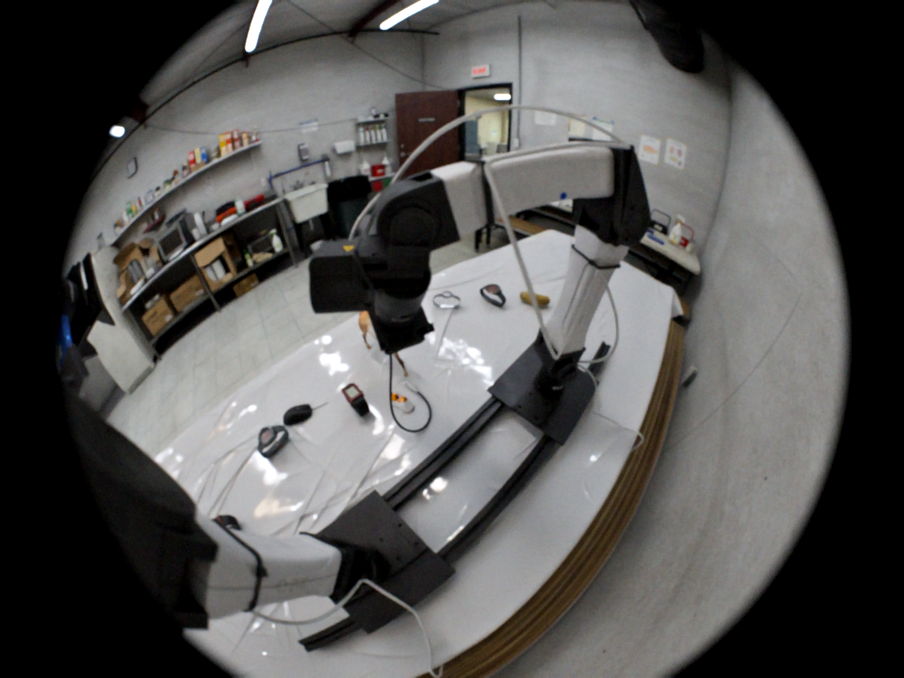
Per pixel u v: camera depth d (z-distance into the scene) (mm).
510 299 798
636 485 602
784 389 172
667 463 662
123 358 935
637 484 603
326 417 504
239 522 294
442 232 197
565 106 1729
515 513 368
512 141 2484
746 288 516
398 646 177
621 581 361
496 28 1328
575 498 370
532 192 196
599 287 307
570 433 436
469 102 5170
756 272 431
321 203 2477
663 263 1818
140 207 764
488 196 185
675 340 1077
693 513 320
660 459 746
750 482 175
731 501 205
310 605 211
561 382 432
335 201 2630
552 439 436
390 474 423
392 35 1656
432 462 418
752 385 332
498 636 322
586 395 495
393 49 1884
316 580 127
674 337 1095
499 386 521
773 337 271
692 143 991
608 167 176
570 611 405
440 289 832
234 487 348
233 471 373
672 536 333
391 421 505
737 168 578
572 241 1166
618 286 881
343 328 692
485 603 246
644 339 662
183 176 1116
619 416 484
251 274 2277
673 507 431
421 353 639
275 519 325
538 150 155
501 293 746
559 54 1256
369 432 485
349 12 797
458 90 2395
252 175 1985
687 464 513
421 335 340
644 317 743
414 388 552
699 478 397
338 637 160
